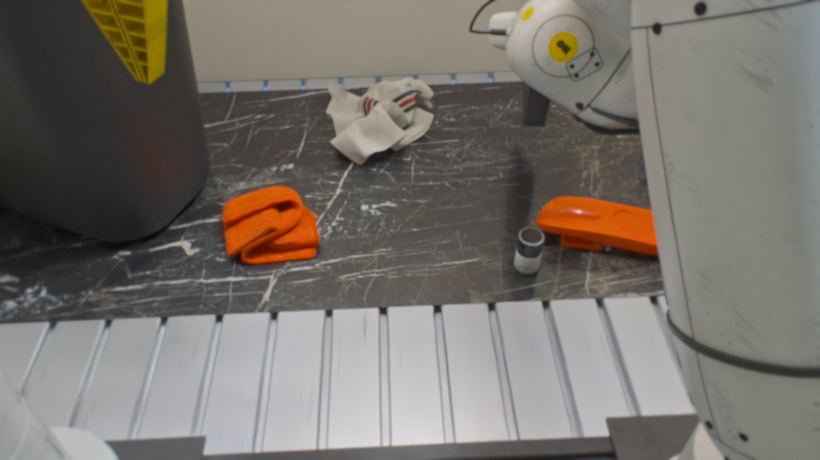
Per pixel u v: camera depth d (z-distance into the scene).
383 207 0.834
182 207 0.816
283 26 0.984
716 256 0.258
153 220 0.778
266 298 0.733
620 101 0.470
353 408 0.636
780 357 0.256
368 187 0.861
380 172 0.882
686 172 0.255
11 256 0.784
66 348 0.691
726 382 0.280
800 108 0.221
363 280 0.749
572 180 0.865
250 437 0.617
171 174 0.772
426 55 1.028
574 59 0.467
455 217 0.819
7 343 0.697
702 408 0.305
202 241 0.797
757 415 0.274
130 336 0.700
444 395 0.658
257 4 0.958
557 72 0.474
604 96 0.480
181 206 0.812
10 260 0.779
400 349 0.683
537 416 0.627
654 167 0.275
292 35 0.995
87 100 0.631
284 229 0.773
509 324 0.703
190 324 0.710
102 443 0.485
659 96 0.255
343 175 0.879
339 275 0.755
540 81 0.484
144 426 0.626
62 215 0.769
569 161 0.892
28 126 0.651
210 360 0.692
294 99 1.007
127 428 0.625
